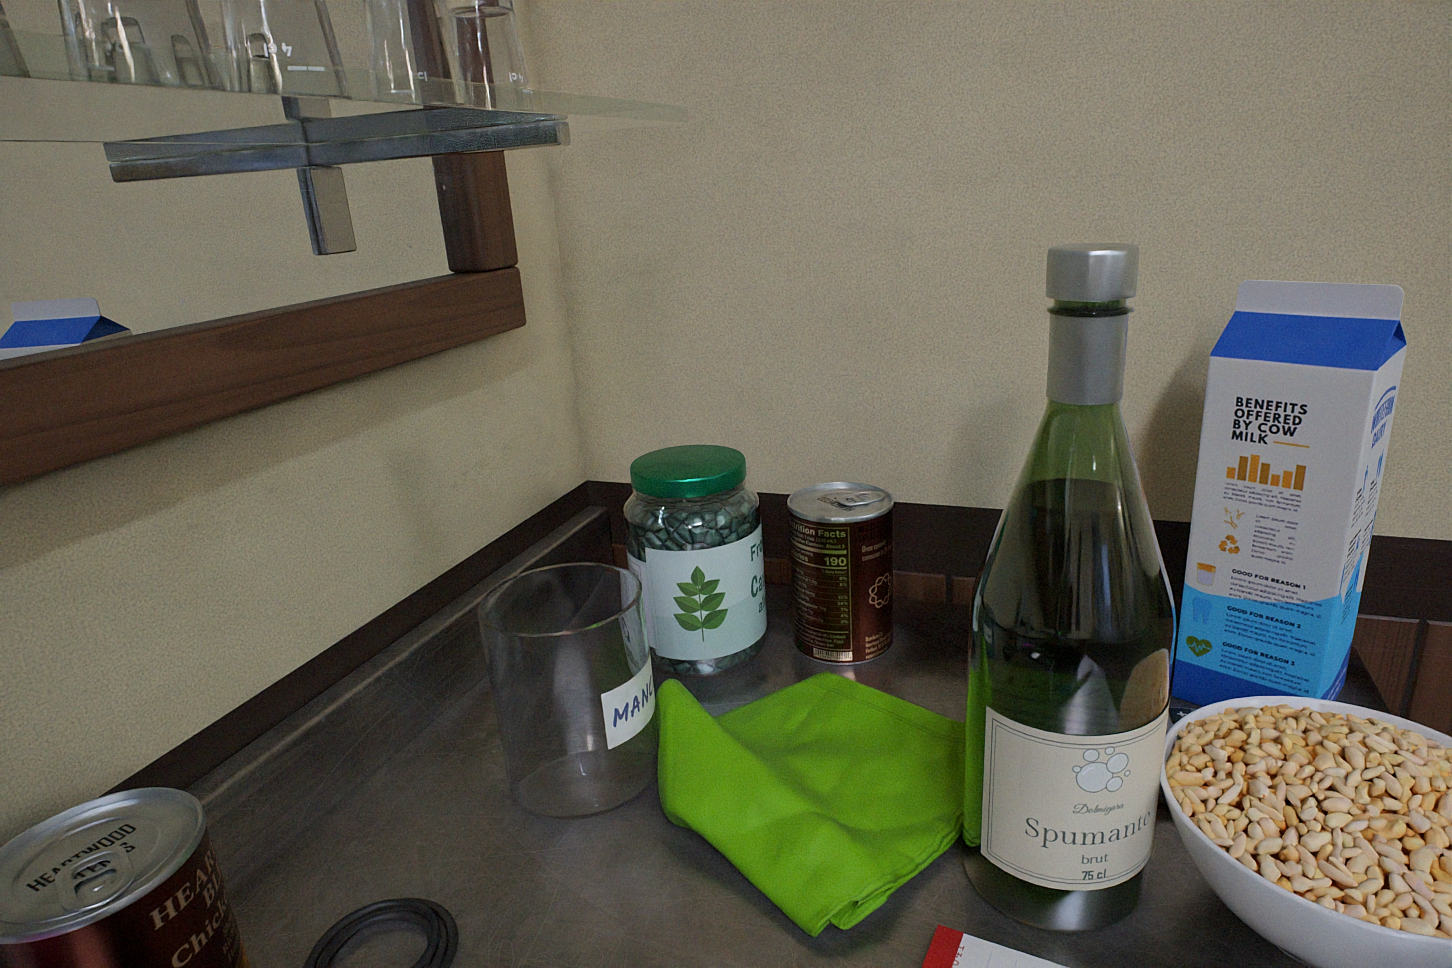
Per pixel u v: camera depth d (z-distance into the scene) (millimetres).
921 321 669
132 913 309
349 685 537
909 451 706
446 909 438
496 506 694
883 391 697
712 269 713
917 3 600
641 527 610
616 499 817
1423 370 569
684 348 744
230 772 461
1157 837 462
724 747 491
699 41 658
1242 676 543
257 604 492
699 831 466
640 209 717
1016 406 666
